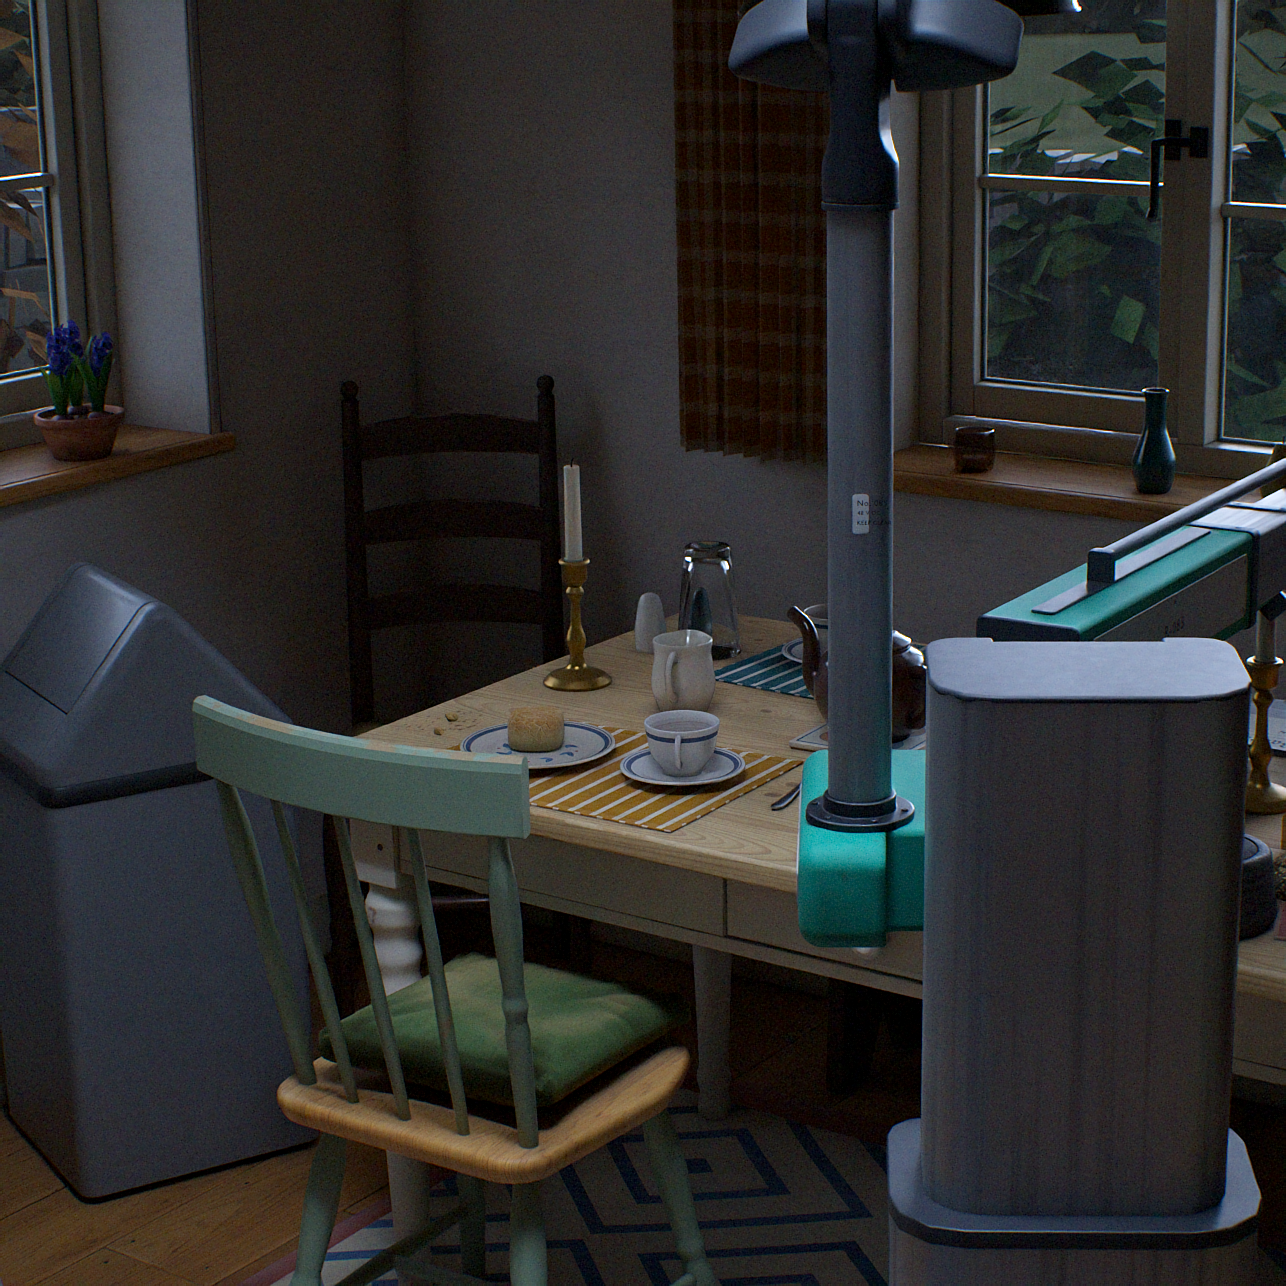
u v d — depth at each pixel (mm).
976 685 1969
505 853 2689
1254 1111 3946
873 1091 4044
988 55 2018
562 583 4528
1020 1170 2046
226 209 4166
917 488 4047
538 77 4300
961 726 1958
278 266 4283
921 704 3165
